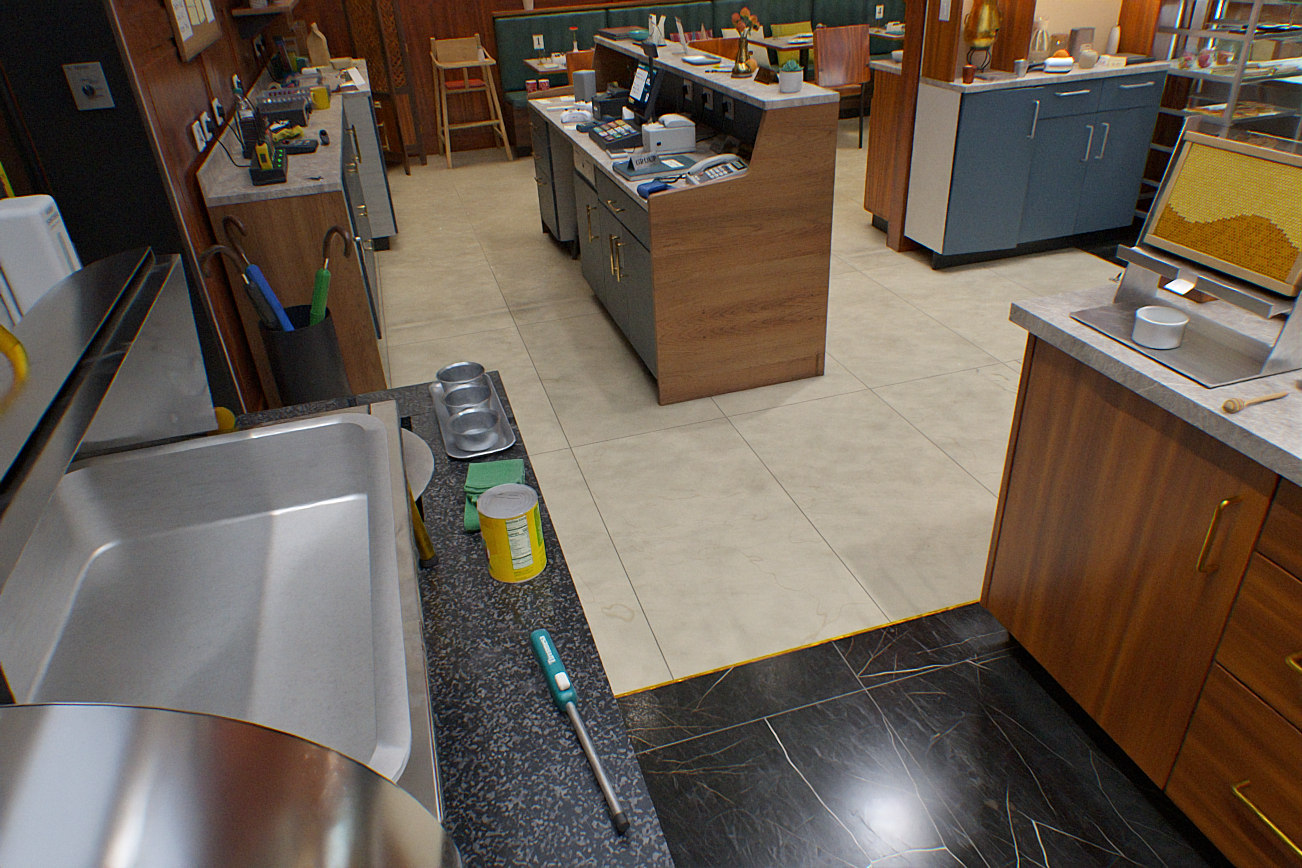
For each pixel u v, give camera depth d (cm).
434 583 111.7
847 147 697.1
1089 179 444.1
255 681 78.0
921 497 277.9
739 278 322.9
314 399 306.9
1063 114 421.8
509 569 109.8
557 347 392.1
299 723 73.6
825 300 338.3
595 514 279.0
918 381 346.2
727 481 291.5
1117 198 454.9
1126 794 182.3
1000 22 424.6
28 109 227.8
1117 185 451.0
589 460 307.5
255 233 301.9
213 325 270.2
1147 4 428.0
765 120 297.2
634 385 355.8
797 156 306.8
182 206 266.1
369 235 472.7
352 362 333.5
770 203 312.3
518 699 94.1
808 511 274.5
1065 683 192.9
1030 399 185.9
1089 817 178.2
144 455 94.4
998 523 205.2
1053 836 175.0
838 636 226.3
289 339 294.6
